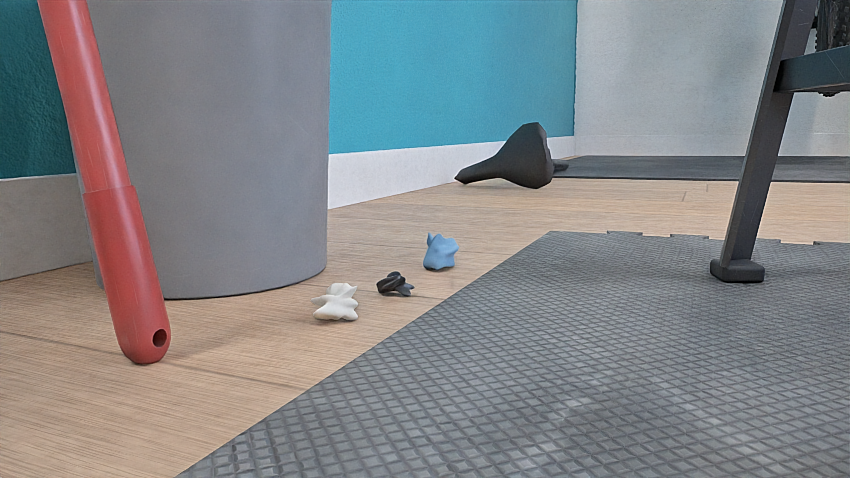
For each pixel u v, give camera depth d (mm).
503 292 465
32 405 296
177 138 448
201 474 223
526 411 269
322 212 549
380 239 732
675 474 219
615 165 1975
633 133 2744
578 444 240
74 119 329
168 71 437
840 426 252
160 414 284
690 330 372
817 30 2328
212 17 436
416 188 1322
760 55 2495
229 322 421
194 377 327
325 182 554
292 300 473
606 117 2780
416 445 241
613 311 413
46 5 323
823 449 234
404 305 455
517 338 363
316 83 512
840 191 1176
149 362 346
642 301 435
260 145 472
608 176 1540
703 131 2627
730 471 220
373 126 1165
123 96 442
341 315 410
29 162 579
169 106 442
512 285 485
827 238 696
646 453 233
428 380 304
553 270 534
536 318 400
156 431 268
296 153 499
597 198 1120
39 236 578
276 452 238
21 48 566
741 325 380
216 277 477
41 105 586
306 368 337
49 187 584
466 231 780
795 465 223
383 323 413
